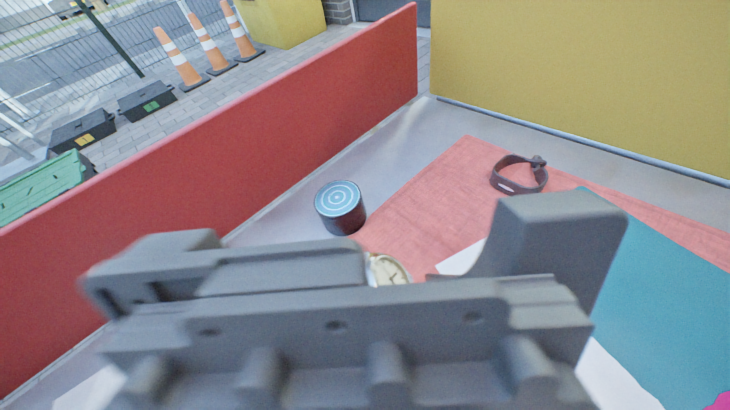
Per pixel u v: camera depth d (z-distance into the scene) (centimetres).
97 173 127.7
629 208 28.4
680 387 18.7
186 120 189.3
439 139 42.2
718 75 23.9
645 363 19.9
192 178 30.5
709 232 25.2
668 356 19.9
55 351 29.9
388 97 45.9
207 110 193.0
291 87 33.0
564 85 33.4
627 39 26.8
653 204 28.2
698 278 22.8
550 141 37.0
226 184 33.7
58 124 243.3
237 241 37.1
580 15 28.2
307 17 240.2
